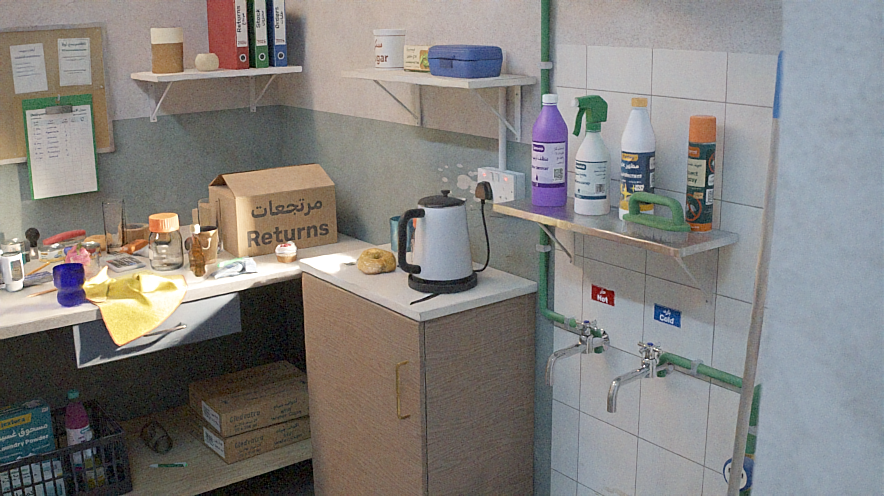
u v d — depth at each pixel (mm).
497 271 2539
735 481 1792
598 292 2261
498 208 2208
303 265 2649
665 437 2155
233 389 3062
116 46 3040
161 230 2691
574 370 2373
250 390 3054
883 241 542
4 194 2896
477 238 2618
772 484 632
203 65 3034
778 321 611
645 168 1980
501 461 2481
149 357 3302
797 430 610
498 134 2480
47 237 3006
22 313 2345
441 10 2595
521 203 2219
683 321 2063
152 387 3328
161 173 3216
